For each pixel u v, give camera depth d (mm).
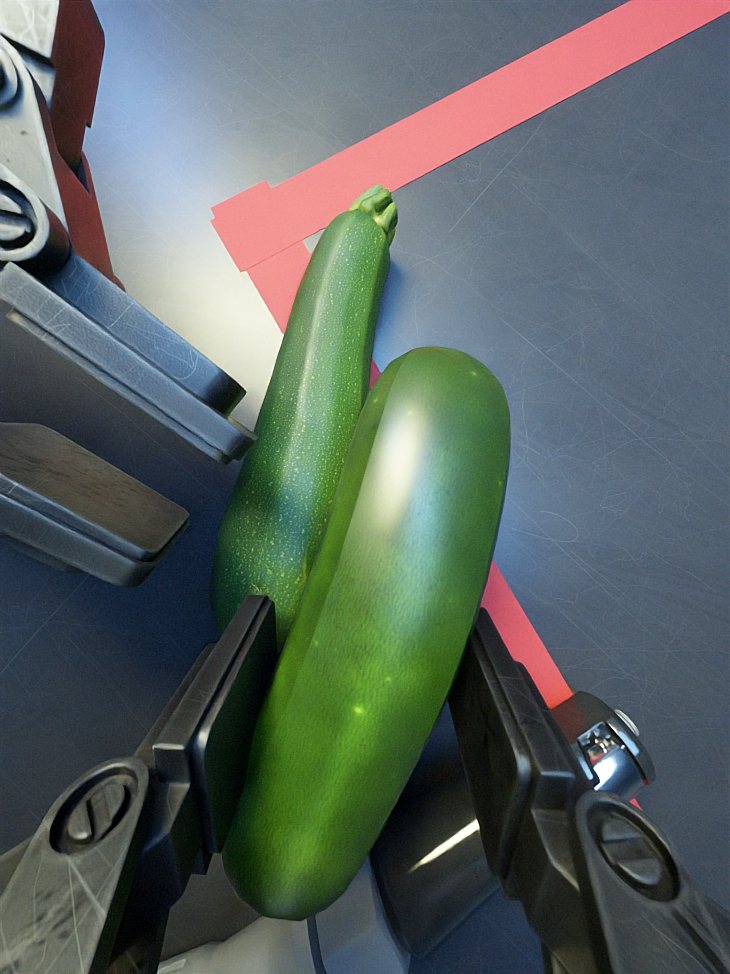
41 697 144
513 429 157
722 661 148
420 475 68
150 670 145
